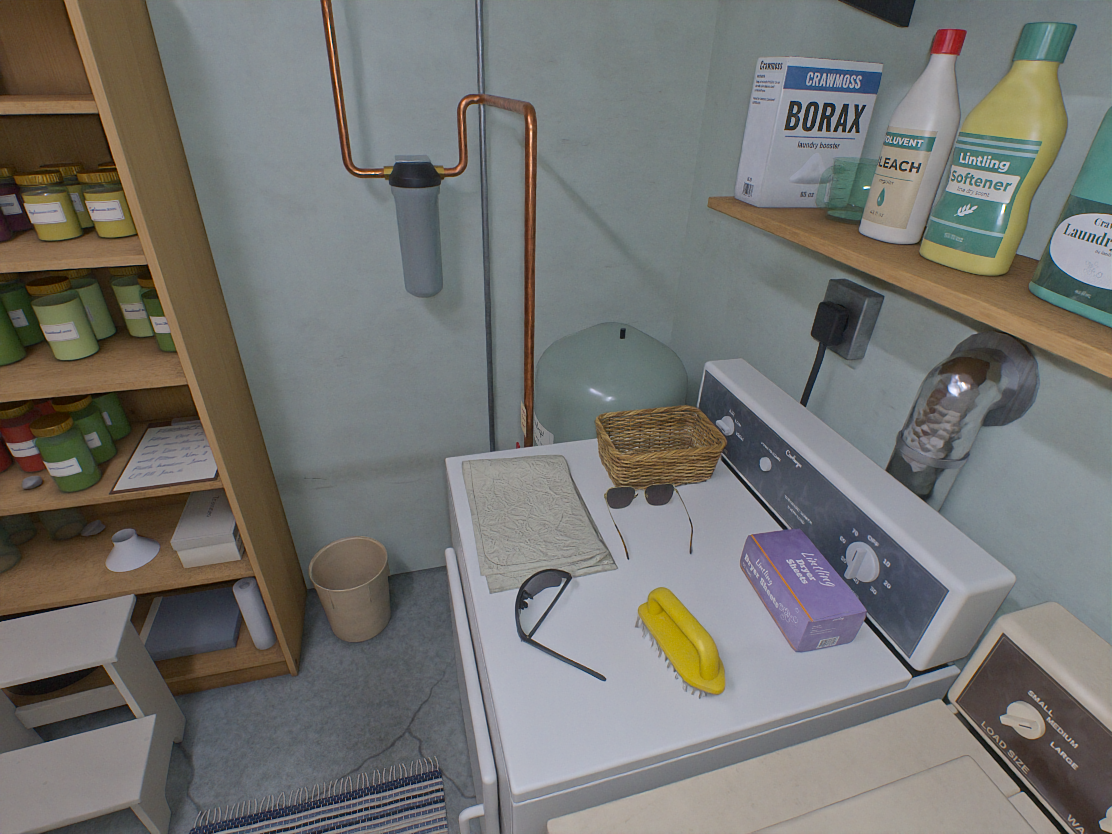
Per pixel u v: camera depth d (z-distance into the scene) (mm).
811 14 1125
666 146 1573
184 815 1390
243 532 1421
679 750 692
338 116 1242
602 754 676
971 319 886
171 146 1193
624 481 1085
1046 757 619
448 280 1600
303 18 1211
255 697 1671
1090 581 759
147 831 1355
